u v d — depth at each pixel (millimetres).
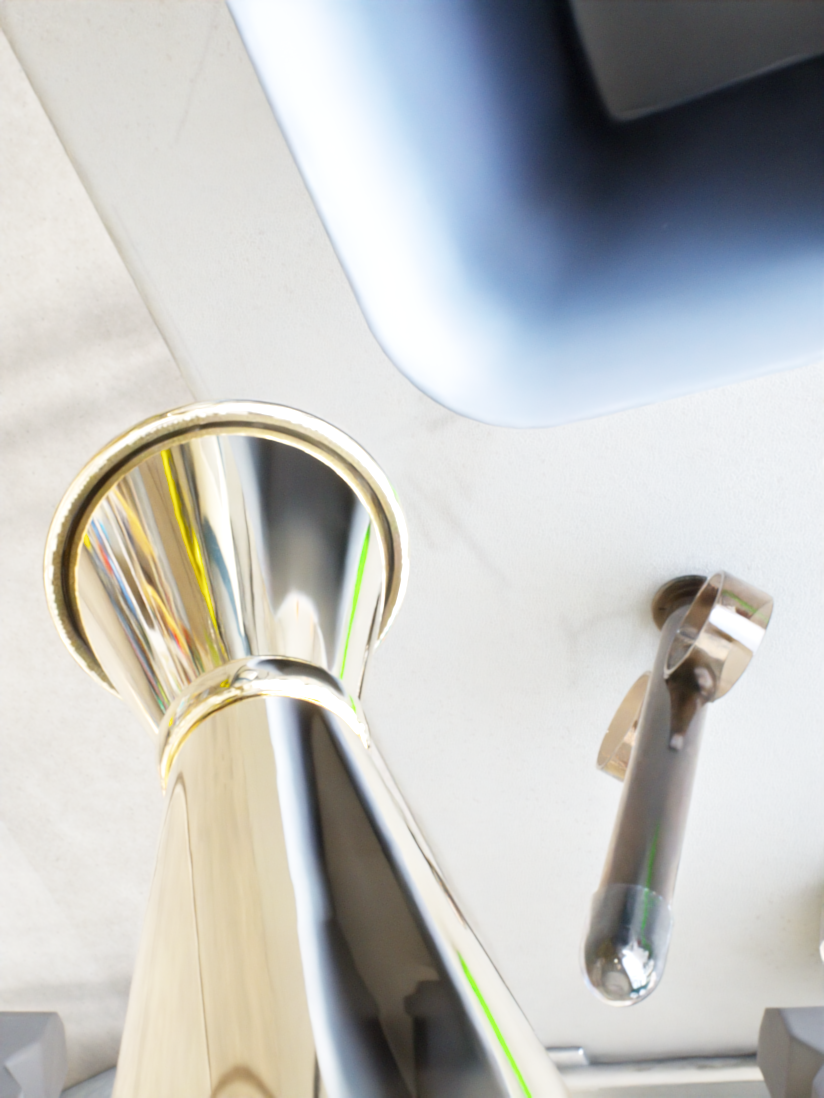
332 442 176
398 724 532
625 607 475
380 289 286
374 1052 89
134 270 464
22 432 1476
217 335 467
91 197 457
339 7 272
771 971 540
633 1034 581
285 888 106
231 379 475
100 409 1430
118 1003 1945
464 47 311
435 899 111
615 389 281
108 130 441
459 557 484
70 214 1323
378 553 176
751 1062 559
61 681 1651
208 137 432
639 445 442
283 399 472
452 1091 86
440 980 98
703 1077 566
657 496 449
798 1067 87
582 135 370
